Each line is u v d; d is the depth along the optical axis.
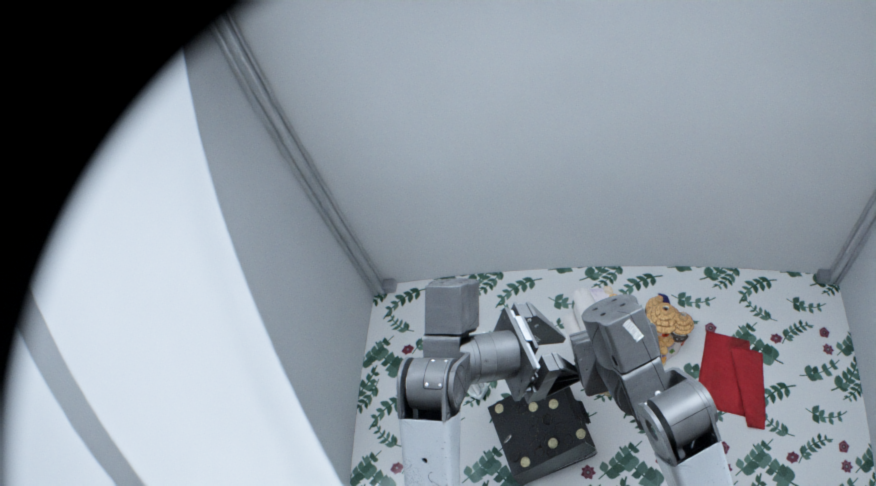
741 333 1.202
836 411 1.160
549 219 1.062
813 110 0.722
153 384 0.500
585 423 1.160
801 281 1.234
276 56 0.515
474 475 1.139
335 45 0.537
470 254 1.166
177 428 0.558
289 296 0.839
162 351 0.512
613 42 0.615
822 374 1.180
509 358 0.667
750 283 1.232
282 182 0.742
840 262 1.141
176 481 0.558
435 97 0.699
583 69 0.671
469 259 1.185
